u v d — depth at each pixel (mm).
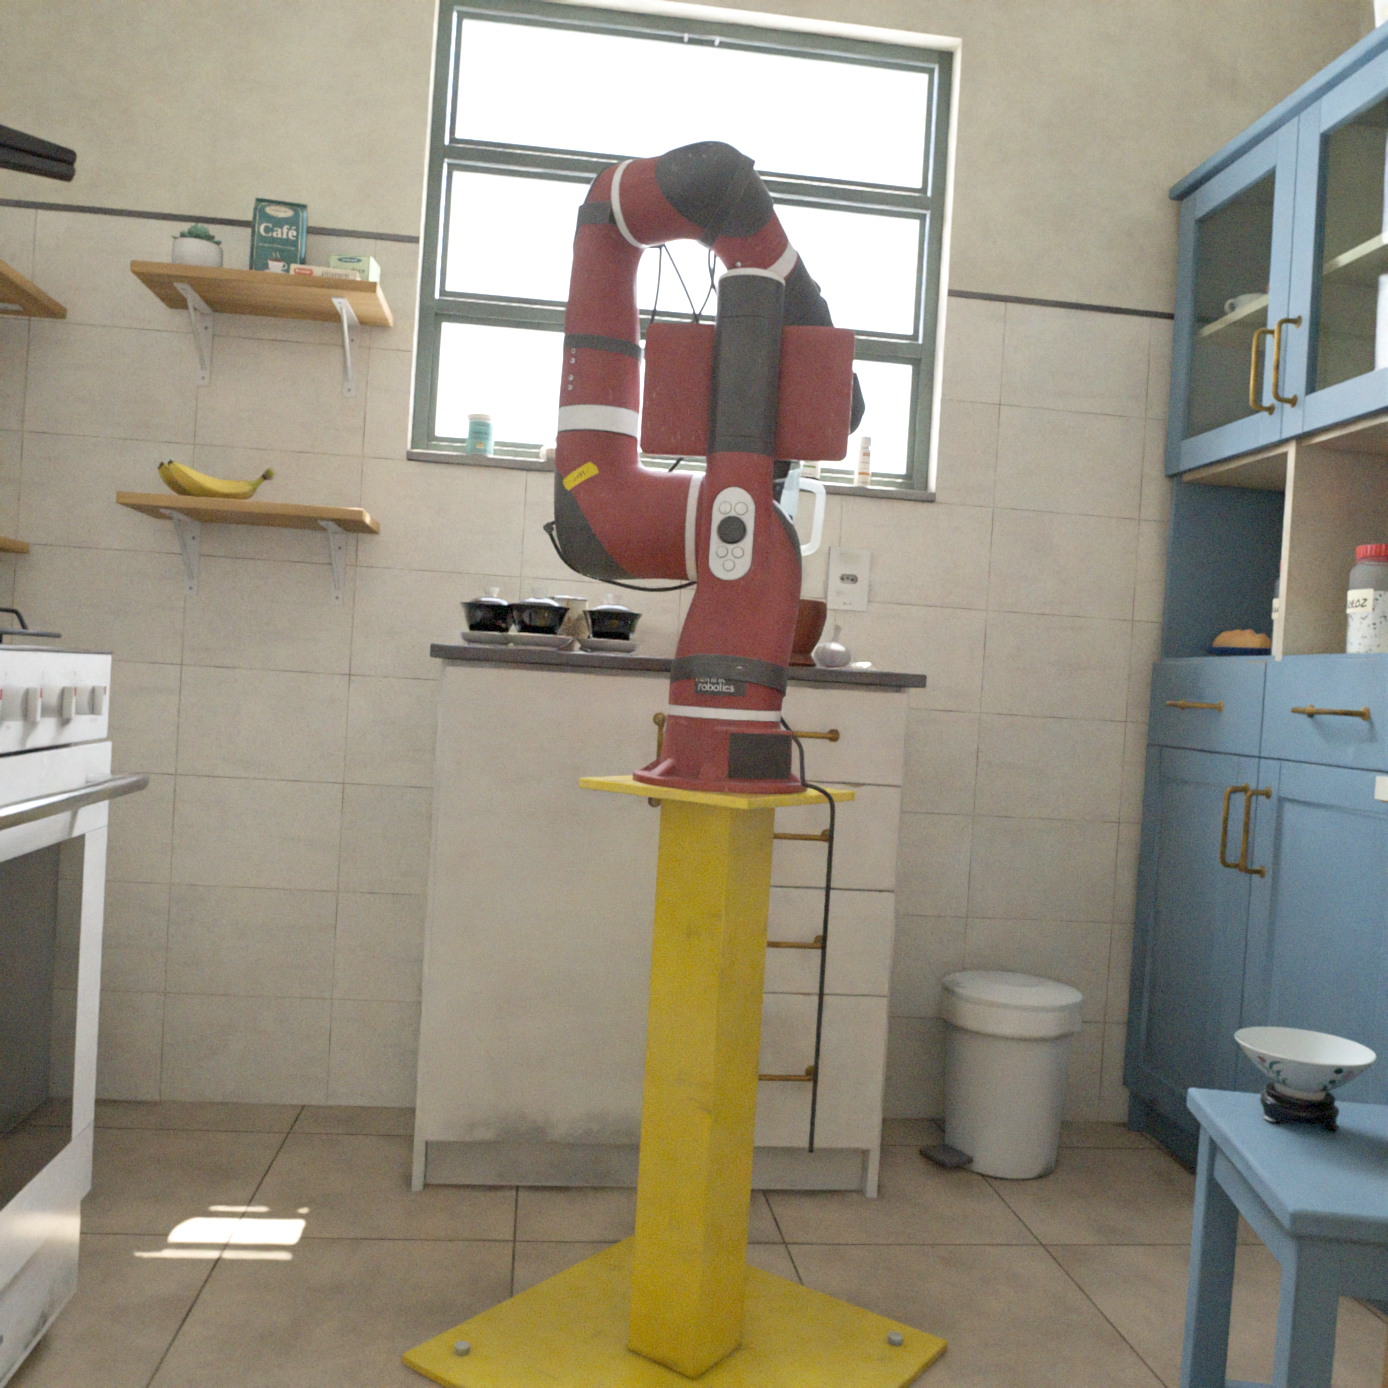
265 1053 2257
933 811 2388
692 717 1425
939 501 2375
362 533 2255
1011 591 2396
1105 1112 2443
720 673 1412
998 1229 1914
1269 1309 1696
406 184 2249
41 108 2174
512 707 1902
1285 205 2014
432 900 1916
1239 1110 1161
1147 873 2352
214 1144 2055
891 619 2370
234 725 2238
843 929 1969
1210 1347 1184
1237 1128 1110
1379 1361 1569
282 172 2224
